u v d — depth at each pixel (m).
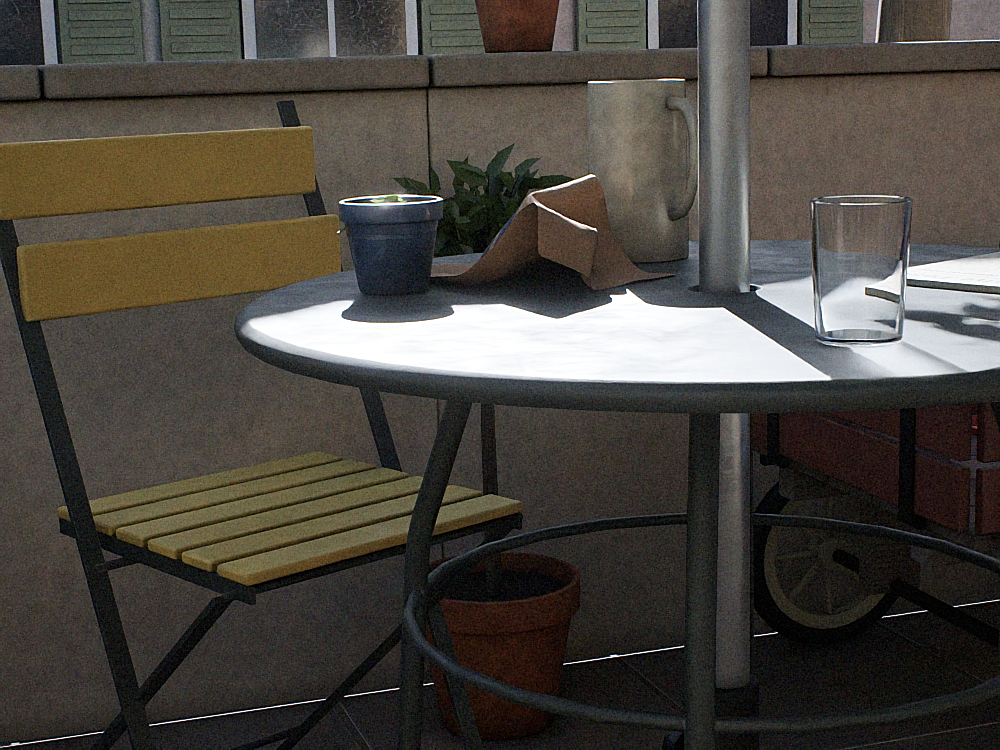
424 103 2.360
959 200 2.667
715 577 1.172
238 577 1.550
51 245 1.735
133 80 2.202
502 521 1.783
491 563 2.316
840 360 1.062
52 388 1.726
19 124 2.189
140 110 2.236
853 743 2.248
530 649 2.252
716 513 1.178
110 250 1.781
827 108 2.564
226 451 2.351
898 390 0.998
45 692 2.324
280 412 2.366
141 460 2.314
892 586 2.418
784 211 2.570
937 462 1.958
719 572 1.413
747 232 1.369
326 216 1.972
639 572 2.592
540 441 2.502
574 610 2.290
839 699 2.402
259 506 1.780
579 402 1.022
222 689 2.406
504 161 2.185
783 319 1.233
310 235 1.957
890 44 2.555
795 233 2.582
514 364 1.079
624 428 2.543
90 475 2.295
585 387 1.020
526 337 1.184
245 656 2.409
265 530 1.700
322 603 2.434
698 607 1.164
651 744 2.263
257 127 2.290
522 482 2.504
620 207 1.587
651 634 2.617
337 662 2.456
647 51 2.429
